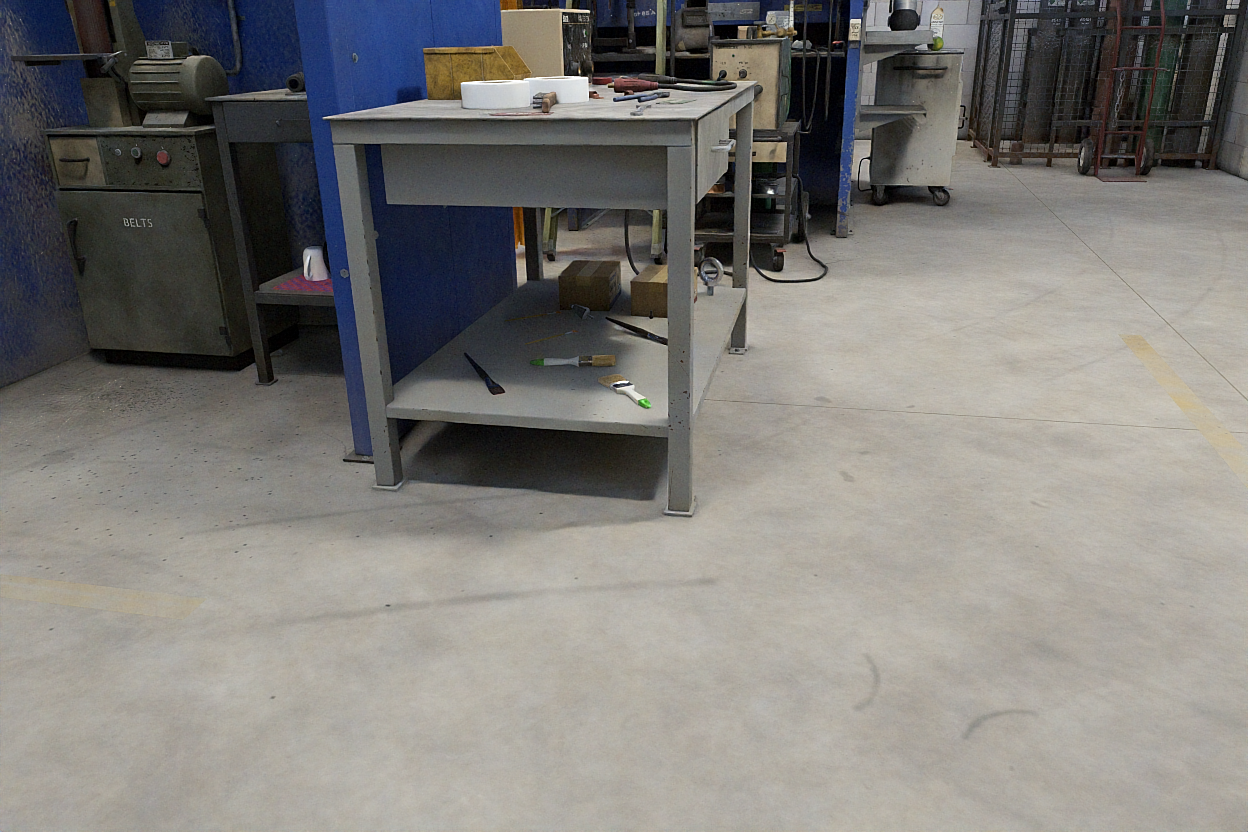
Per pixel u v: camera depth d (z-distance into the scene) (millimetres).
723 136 2337
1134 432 2597
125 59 2975
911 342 3362
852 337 3429
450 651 1737
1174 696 1585
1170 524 2122
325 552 2078
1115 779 1415
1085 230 5084
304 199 3522
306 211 3538
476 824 1357
